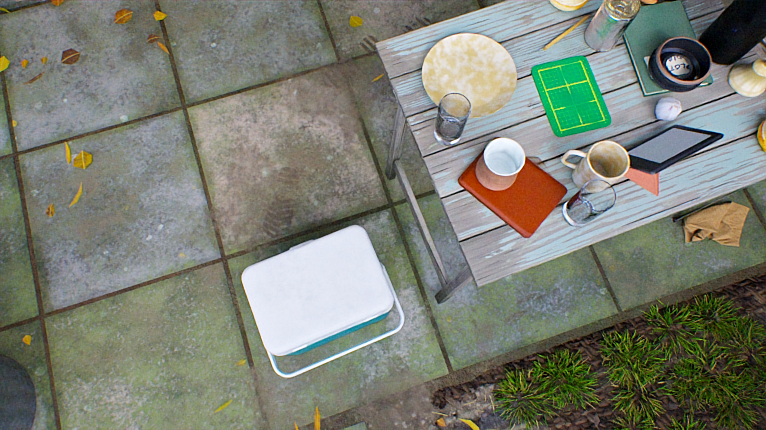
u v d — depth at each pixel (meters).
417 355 1.664
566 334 1.690
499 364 1.662
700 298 1.727
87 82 1.915
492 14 1.190
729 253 1.768
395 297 1.476
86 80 1.918
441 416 1.617
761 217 1.806
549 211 1.049
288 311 1.364
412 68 1.149
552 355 1.671
